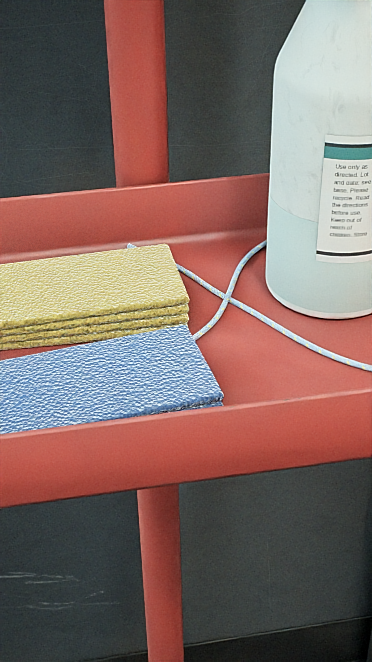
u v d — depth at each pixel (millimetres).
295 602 1271
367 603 1301
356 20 486
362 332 573
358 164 516
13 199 625
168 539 856
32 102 798
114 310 564
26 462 446
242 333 575
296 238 557
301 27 506
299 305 582
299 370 544
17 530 1098
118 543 1141
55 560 1139
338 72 493
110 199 636
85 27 769
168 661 966
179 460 463
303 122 514
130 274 593
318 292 570
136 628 1244
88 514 1102
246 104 833
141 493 828
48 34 767
